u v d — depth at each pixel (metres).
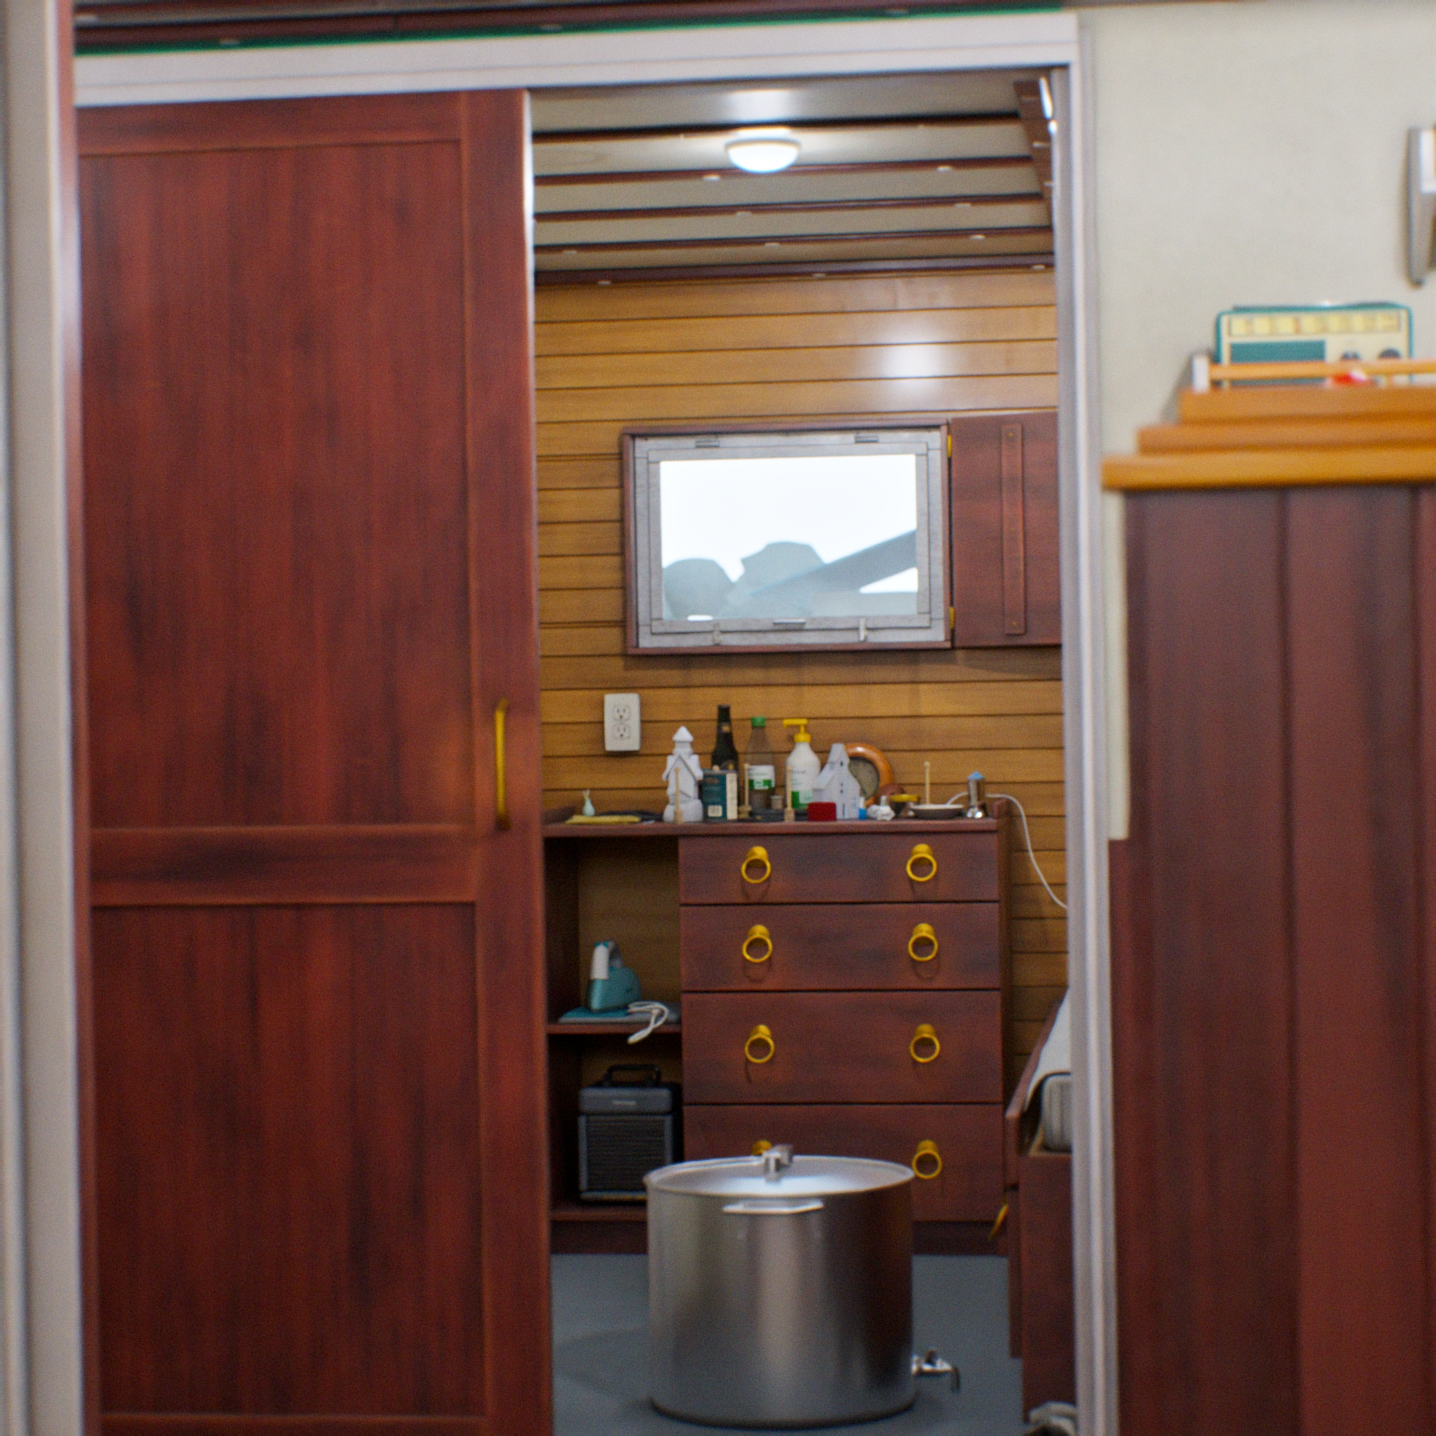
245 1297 4.517
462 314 4.472
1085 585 4.351
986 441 6.957
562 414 7.186
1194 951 2.397
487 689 4.462
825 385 7.111
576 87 4.483
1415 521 2.377
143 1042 4.535
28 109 2.924
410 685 4.484
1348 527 2.382
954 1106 6.649
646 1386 5.457
